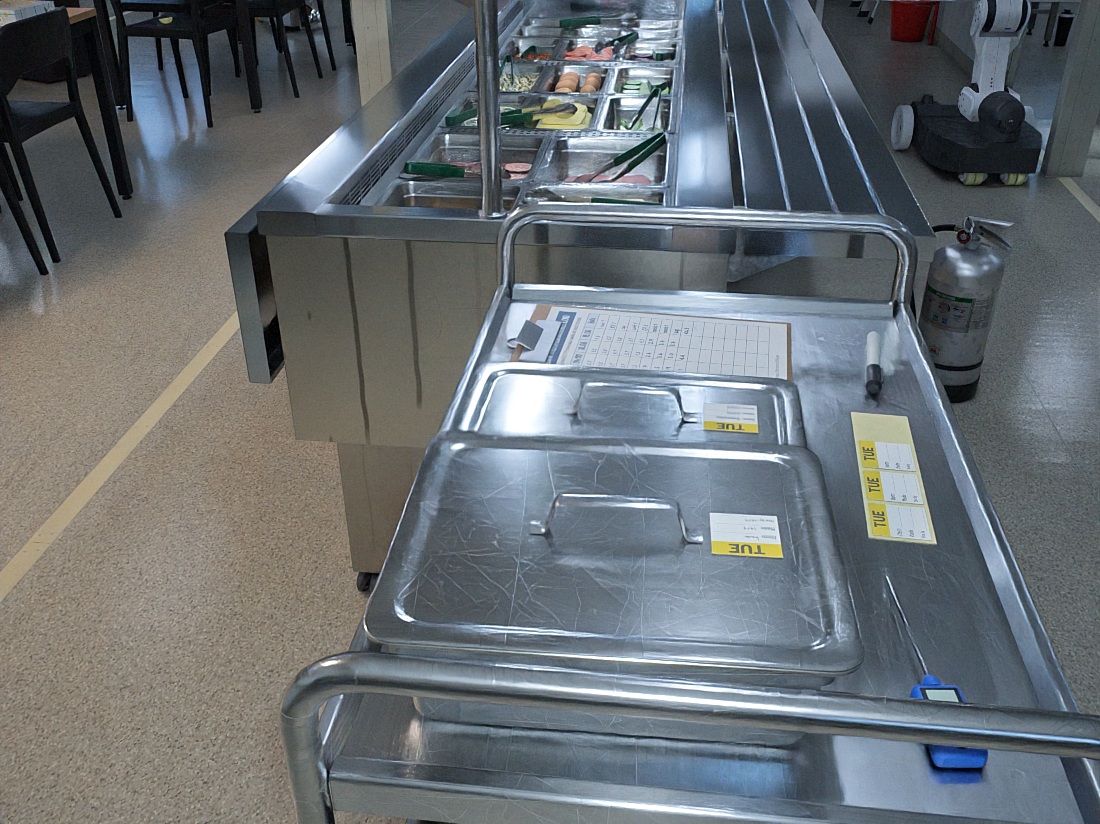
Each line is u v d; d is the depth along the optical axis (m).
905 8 6.818
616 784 0.684
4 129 3.527
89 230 3.977
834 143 1.885
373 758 0.719
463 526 0.782
